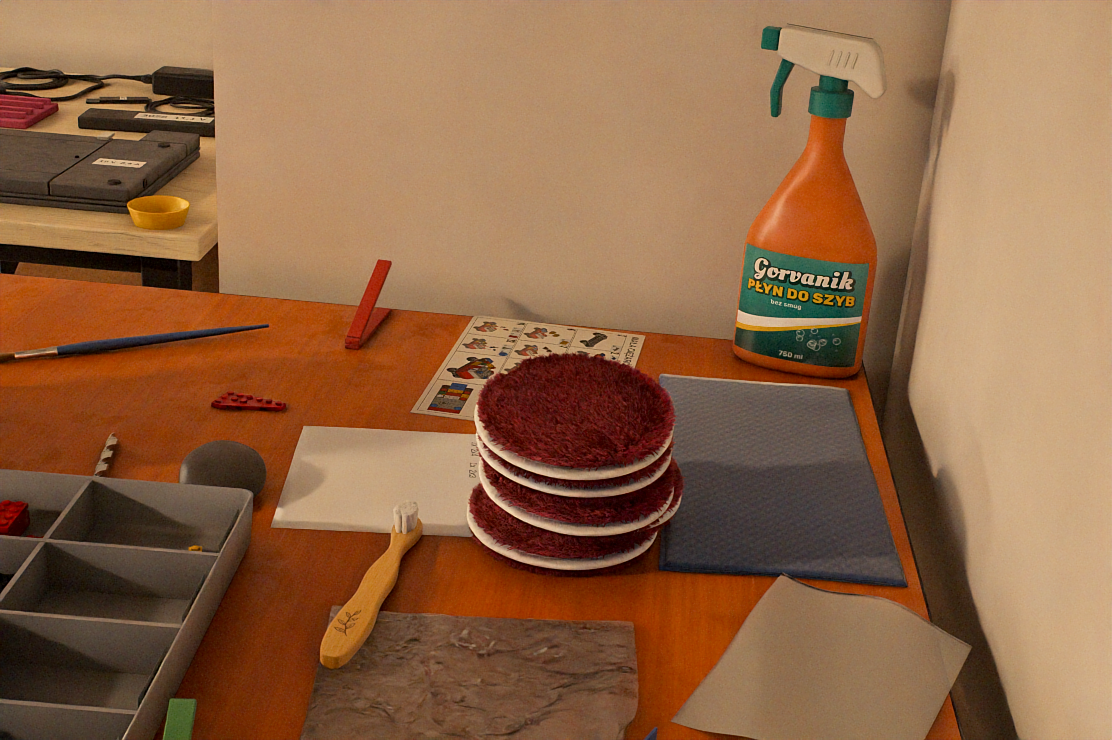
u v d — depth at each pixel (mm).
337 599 850
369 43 1238
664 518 913
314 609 839
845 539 948
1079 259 765
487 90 1244
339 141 1272
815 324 1179
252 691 765
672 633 840
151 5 2009
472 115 1254
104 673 764
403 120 1260
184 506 896
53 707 687
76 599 826
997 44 1004
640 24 1212
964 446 990
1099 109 754
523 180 1271
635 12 1209
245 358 1162
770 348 1199
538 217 1283
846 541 945
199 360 1153
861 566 916
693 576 899
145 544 885
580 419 881
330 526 927
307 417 1071
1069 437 753
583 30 1218
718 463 1037
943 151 1161
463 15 1222
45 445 1004
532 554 891
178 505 896
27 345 1159
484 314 1322
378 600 831
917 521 1127
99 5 2015
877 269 1274
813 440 1083
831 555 926
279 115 1268
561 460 849
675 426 1088
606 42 1220
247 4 1234
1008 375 890
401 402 1105
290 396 1102
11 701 689
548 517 871
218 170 1292
